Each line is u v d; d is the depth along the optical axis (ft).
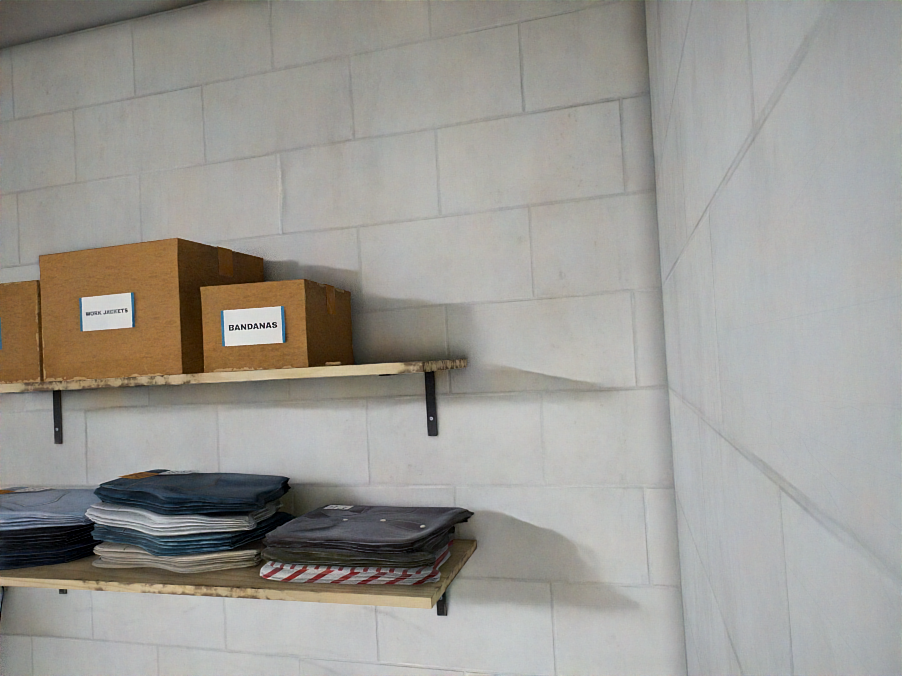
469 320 4.590
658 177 3.897
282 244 5.017
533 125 4.480
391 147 4.774
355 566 3.778
